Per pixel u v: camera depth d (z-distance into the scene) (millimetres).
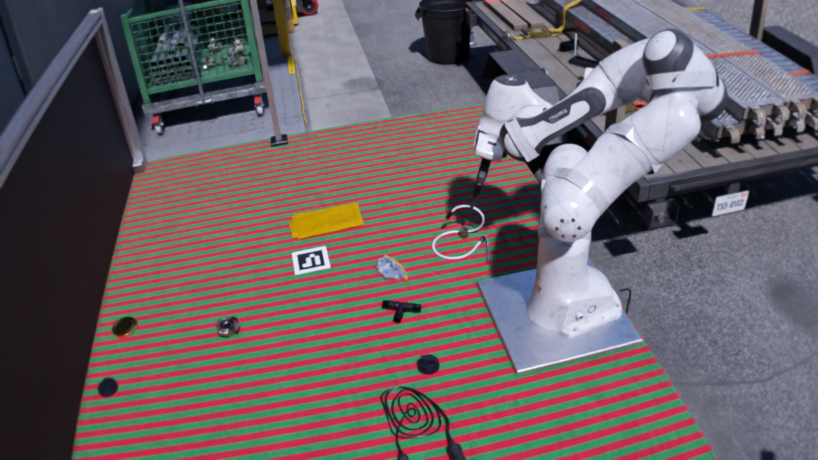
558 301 1379
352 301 1571
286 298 1595
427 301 1554
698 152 2596
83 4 3547
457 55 4626
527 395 1303
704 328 2427
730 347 2331
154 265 1736
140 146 2153
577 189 1177
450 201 1883
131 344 1490
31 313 1188
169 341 1494
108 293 1649
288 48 4859
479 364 1382
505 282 1564
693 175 2458
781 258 2713
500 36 3778
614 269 2759
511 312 1480
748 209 3029
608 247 2881
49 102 1364
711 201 3106
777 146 2603
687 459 1133
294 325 1517
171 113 4205
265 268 1695
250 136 3828
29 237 1242
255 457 1220
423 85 4400
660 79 1099
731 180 2515
